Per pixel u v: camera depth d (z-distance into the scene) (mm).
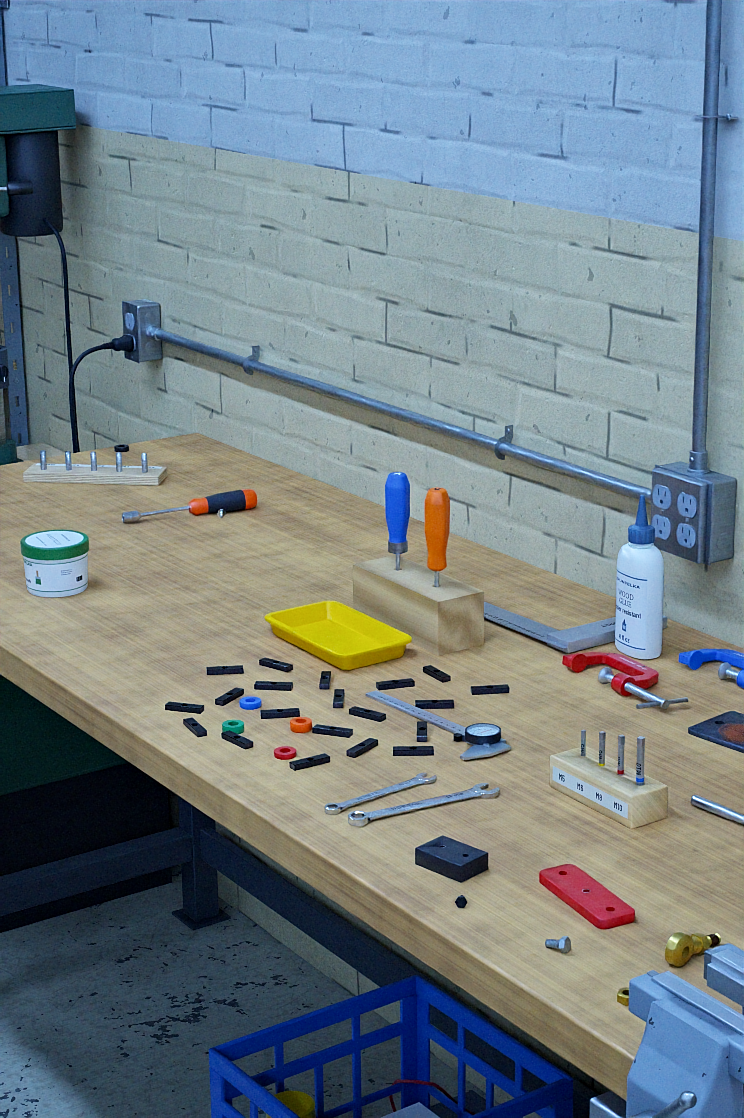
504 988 1831
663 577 2552
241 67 3367
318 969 3692
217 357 3548
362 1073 3366
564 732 2353
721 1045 1473
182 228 3623
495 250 2896
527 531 2950
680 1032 1503
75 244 3981
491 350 2945
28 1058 3421
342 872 2032
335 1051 2806
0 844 3791
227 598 2818
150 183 3690
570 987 1803
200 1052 3433
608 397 2750
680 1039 1503
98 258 3911
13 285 4208
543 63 2739
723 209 2509
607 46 2629
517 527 2968
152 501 3278
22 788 3777
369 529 3119
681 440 2646
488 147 2868
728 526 2583
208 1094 3312
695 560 2581
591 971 1830
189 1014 3550
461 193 2937
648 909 1940
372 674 2536
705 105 2464
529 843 2079
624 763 2267
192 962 3724
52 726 3781
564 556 2890
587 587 2846
